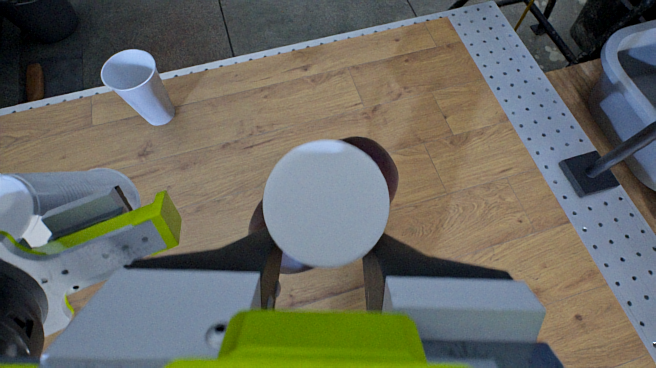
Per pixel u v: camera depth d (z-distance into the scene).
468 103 0.583
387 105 0.580
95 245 0.179
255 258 0.107
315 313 0.066
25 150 0.542
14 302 0.152
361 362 0.059
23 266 0.172
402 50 0.628
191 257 0.106
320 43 0.636
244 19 1.785
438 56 0.623
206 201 0.510
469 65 0.615
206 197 0.512
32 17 1.557
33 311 0.159
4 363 0.084
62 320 0.188
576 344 0.437
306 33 1.749
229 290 0.088
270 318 0.064
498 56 0.625
